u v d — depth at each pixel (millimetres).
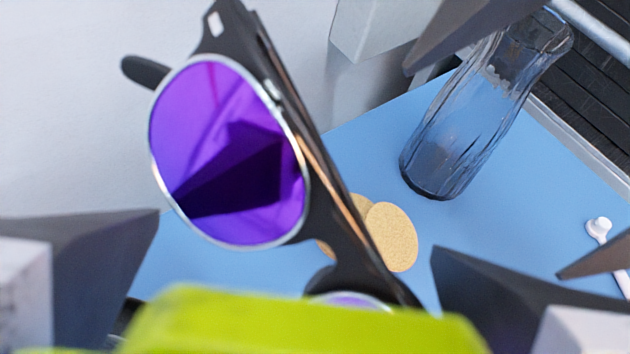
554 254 504
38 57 528
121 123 690
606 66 727
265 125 111
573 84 781
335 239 119
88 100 619
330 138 532
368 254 119
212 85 114
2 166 610
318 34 839
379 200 499
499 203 528
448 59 1333
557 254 505
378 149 536
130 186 820
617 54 631
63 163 676
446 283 125
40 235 81
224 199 122
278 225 120
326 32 850
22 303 67
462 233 496
